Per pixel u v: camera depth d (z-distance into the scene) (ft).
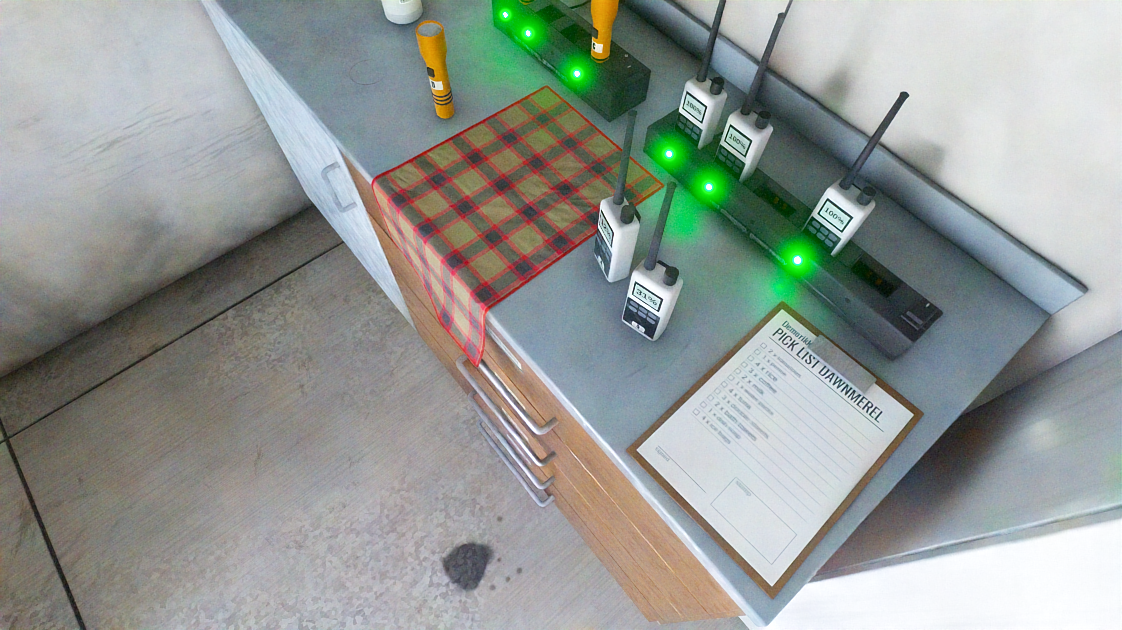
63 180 4.803
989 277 2.852
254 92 4.939
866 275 2.756
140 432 5.430
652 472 2.373
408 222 2.961
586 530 4.280
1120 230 2.385
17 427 5.435
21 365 5.719
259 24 3.661
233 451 5.360
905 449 2.443
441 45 2.894
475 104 3.358
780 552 2.232
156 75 4.711
